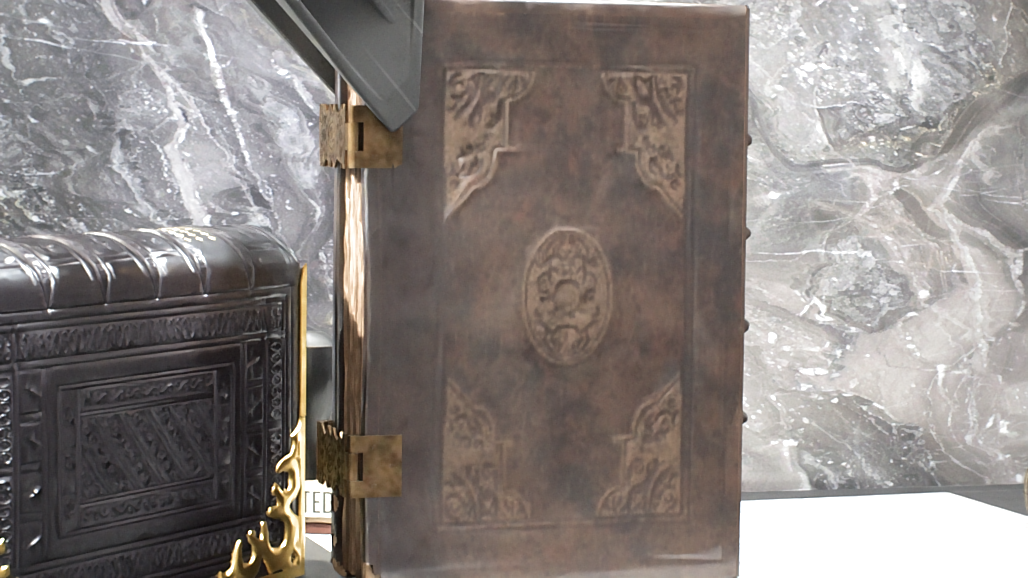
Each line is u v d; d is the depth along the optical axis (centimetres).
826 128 112.2
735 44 89.6
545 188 87.8
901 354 113.9
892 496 111.4
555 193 87.9
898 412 114.0
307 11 82.4
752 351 112.0
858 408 113.5
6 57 102.8
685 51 89.1
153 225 104.8
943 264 114.1
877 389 113.7
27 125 103.2
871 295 113.3
